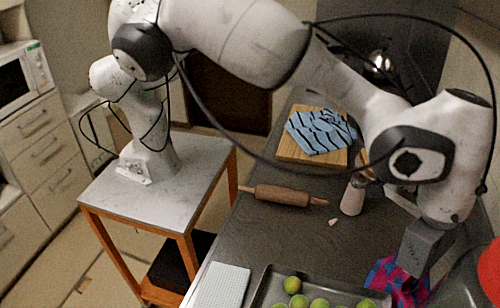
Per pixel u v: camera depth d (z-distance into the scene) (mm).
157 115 750
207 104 2572
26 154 1297
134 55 361
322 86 422
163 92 2502
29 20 1484
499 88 577
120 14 422
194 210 753
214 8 302
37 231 1412
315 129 985
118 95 666
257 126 2528
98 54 2184
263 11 303
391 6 1549
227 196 1934
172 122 2665
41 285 1296
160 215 736
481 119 281
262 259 599
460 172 314
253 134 2551
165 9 360
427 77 1220
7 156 1181
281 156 871
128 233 1655
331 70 406
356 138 968
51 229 1518
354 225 668
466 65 791
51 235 1571
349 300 506
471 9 747
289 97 1241
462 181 319
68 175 1620
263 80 342
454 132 299
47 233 1488
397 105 371
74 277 1370
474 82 726
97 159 1872
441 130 305
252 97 2387
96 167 1893
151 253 1544
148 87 708
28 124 1252
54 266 1411
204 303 500
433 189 349
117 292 1325
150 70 382
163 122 780
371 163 289
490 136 288
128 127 2193
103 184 831
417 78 1354
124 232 1660
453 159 308
